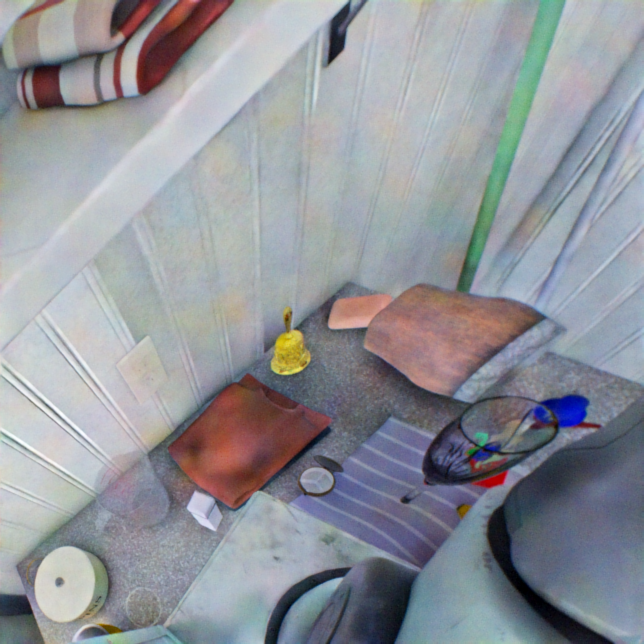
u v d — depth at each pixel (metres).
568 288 0.840
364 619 0.132
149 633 0.292
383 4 0.327
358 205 0.506
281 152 0.383
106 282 0.390
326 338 0.615
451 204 0.625
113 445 0.635
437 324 0.430
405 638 0.114
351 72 0.358
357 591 0.149
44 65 0.186
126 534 0.670
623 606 0.064
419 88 0.414
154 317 0.463
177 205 0.367
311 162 0.412
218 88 0.132
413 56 0.380
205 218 0.395
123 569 0.646
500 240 0.844
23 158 0.192
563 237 0.786
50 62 0.169
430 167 0.525
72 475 0.638
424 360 0.448
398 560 0.276
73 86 0.168
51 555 0.661
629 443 0.073
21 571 0.768
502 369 0.393
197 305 0.487
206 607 0.333
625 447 0.073
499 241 0.846
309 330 0.637
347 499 0.507
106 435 0.602
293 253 0.509
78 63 0.161
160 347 0.511
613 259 0.748
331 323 0.601
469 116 0.489
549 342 0.377
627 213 0.691
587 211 0.639
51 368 0.438
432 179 0.548
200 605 0.337
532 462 0.425
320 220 0.489
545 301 0.784
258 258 0.481
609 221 0.716
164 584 0.597
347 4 0.307
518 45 0.442
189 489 0.639
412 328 0.452
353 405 0.551
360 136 0.421
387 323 0.474
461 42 0.398
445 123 0.476
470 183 0.608
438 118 0.463
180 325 0.499
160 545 0.627
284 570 0.312
